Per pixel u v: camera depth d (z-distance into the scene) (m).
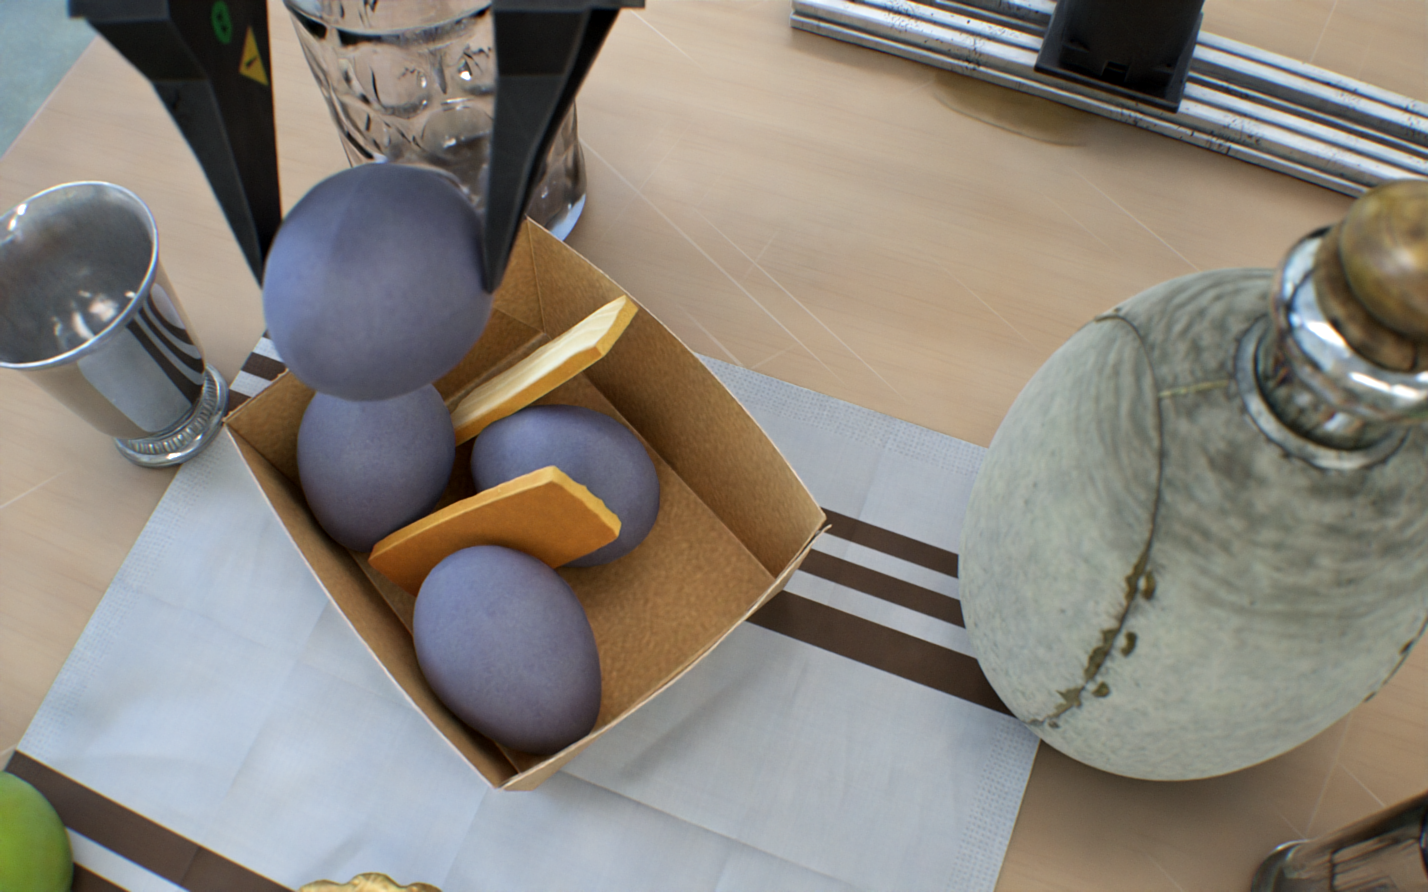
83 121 0.592
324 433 0.428
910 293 0.528
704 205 0.552
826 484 0.489
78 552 0.486
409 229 0.290
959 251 0.538
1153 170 0.556
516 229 0.314
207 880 0.426
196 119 0.288
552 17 0.262
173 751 0.447
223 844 0.432
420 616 0.404
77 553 0.486
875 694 0.451
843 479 0.490
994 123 0.570
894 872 0.422
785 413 0.503
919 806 0.432
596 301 0.473
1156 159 0.559
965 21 0.573
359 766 0.444
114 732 0.451
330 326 0.278
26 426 0.513
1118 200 0.548
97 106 0.596
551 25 0.264
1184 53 0.554
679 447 0.480
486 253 0.304
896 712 0.448
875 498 0.486
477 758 0.396
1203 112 0.545
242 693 0.457
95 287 0.474
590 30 0.312
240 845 0.432
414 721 0.451
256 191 0.306
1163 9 0.505
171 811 0.437
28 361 0.449
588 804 0.436
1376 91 0.550
